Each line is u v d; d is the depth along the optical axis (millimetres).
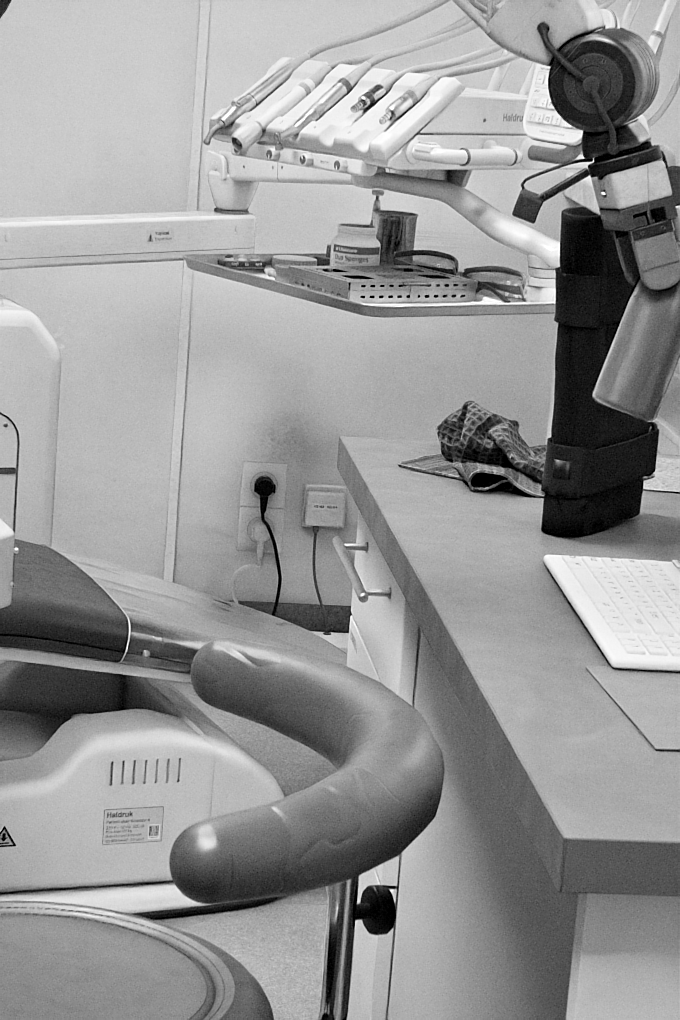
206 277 4760
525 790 1878
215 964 1945
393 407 4849
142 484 4830
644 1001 1800
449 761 2726
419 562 2493
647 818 1797
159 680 3914
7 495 4036
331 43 3726
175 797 3589
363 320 4808
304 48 4689
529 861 2759
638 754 1941
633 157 2446
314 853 1662
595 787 1855
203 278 4759
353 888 1985
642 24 4745
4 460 4021
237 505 4858
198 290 4763
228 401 4813
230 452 4835
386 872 2746
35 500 4053
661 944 1792
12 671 3855
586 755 1928
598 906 1781
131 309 4758
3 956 1942
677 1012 1805
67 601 3513
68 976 1915
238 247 4427
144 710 3650
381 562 2871
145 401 4797
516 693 2076
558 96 2439
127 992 1894
